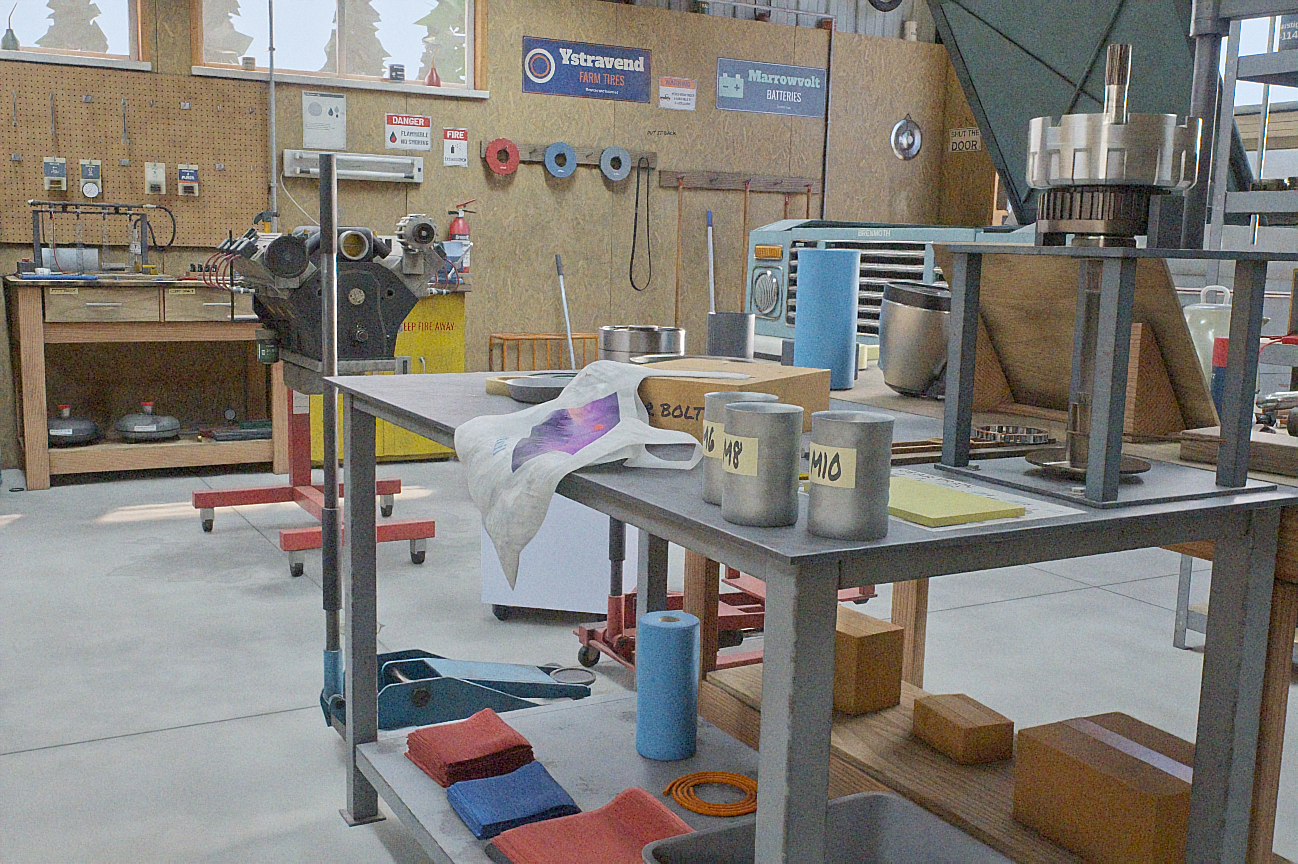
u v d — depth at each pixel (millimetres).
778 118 7767
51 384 6015
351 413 2357
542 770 2250
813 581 1162
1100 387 1344
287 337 4474
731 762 2413
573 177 7164
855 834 1807
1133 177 1371
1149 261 1747
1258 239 5160
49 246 5830
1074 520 1284
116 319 5579
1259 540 1472
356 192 6585
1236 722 1500
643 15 7232
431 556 4557
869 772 2273
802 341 2404
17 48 5761
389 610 3887
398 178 6646
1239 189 5539
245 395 6457
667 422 1709
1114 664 3551
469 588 4154
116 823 2449
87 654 3416
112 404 6158
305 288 4142
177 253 6204
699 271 7649
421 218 4226
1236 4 1468
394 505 5403
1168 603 4188
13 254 5861
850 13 8080
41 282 5391
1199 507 1367
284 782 2651
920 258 5217
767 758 1208
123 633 3601
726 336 2676
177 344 6264
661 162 7420
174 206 6147
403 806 2210
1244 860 1546
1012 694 3290
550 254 7162
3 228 5807
